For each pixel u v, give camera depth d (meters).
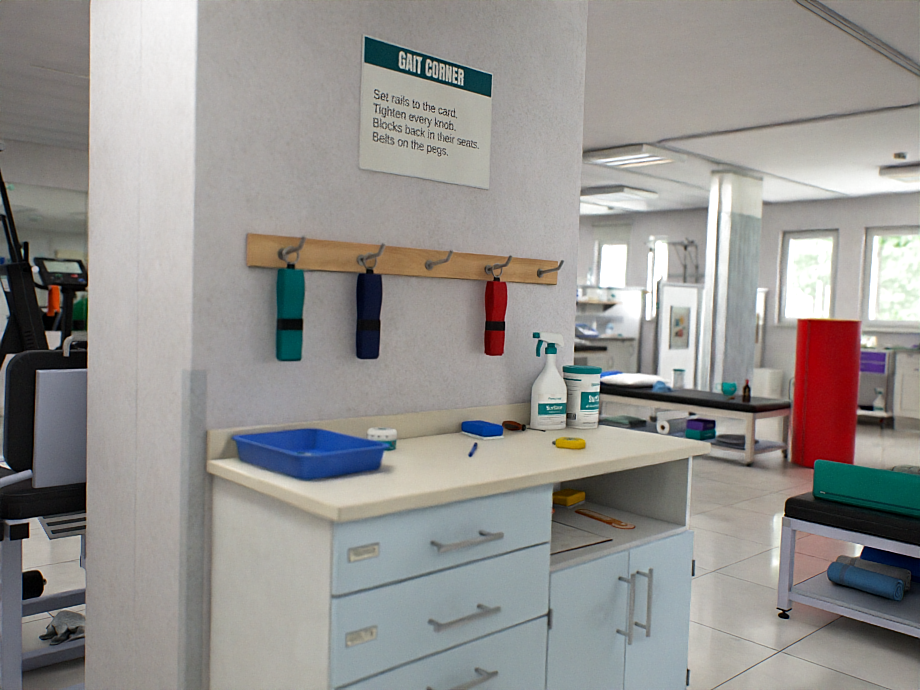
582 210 11.286
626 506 2.312
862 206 9.125
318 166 1.856
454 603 1.586
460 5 2.114
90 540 2.125
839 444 6.139
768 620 3.097
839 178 7.970
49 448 2.147
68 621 2.738
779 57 4.275
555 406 2.269
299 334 1.775
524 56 2.286
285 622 1.514
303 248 1.824
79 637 2.680
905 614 2.859
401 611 1.496
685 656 2.180
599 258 11.901
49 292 6.025
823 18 3.645
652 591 1.974
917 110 5.269
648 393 6.838
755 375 9.461
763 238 9.977
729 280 7.335
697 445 2.106
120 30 1.932
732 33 3.931
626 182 8.663
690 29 3.894
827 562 3.849
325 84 1.855
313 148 1.844
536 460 1.818
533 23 2.302
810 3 3.479
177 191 1.714
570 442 1.974
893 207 8.889
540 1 2.316
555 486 2.474
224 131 1.697
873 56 4.207
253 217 1.754
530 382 2.386
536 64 2.321
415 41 2.022
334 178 1.887
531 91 2.314
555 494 2.344
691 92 5.015
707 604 3.245
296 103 1.808
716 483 5.541
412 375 2.082
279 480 1.535
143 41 1.834
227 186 1.709
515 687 1.723
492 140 2.222
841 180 8.084
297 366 1.851
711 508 4.832
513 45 2.254
